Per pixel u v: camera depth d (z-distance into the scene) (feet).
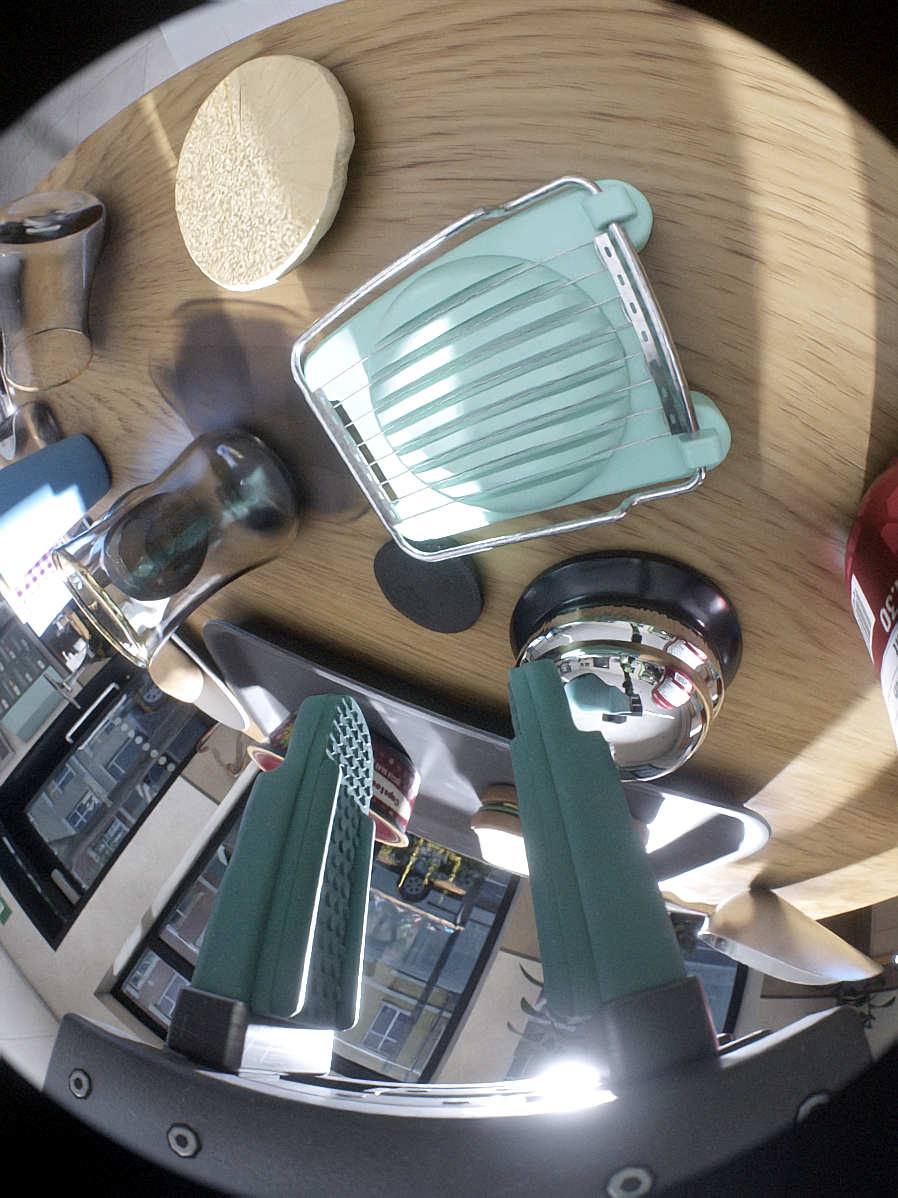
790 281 0.172
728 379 0.244
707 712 0.321
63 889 4.110
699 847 0.678
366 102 0.180
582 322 0.210
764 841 0.500
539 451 0.290
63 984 2.780
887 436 0.195
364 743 0.326
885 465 0.208
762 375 0.228
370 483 0.354
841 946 0.488
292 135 0.190
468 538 0.457
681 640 0.325
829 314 0.171
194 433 0.525
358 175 0.233
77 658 6.852
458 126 0.184
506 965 4.365
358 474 0.349
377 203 0.249
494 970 4.309
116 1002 3.115
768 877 0.739
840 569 0.281
